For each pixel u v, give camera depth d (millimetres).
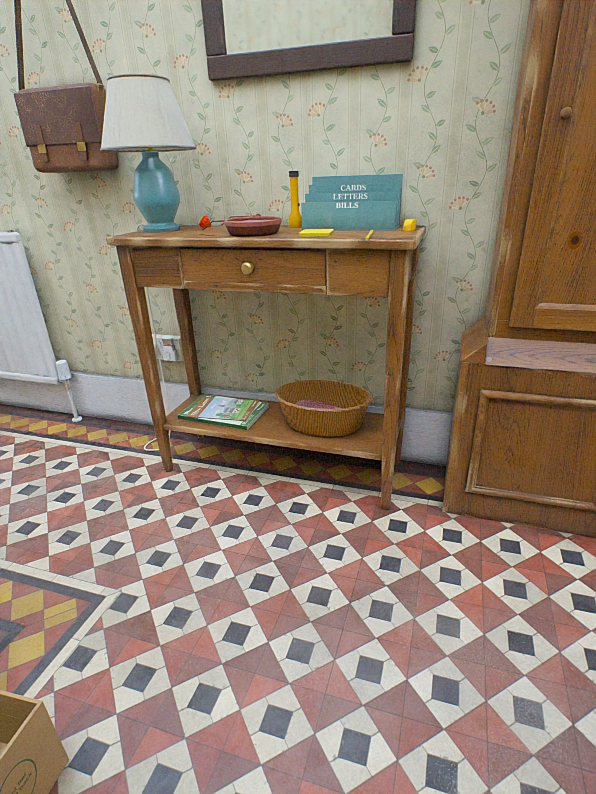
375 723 868
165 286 1306
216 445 1776
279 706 901
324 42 1194
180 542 1312
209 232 1299
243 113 1333
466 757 814
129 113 1169
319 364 1604
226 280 1242
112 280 1711
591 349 1109
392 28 1131
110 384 1907
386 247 1063
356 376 1581
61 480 1601
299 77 1252
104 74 1403
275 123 1319
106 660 998
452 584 1151
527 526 1326
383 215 1194
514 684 925
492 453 1262
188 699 919
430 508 1410
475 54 1121
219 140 1385
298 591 1146
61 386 1996
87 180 1569
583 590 1123
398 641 1017
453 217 1285
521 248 1071
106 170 1457
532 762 804
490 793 766
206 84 1329
